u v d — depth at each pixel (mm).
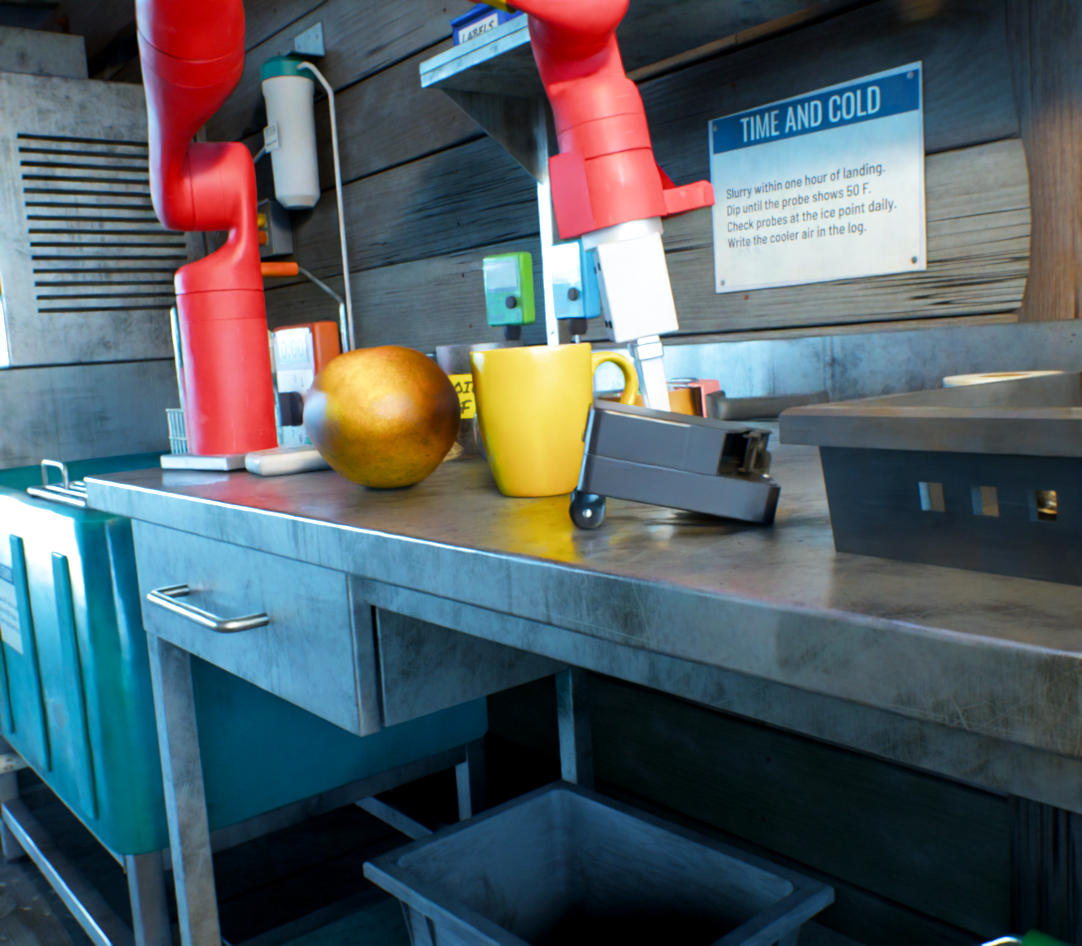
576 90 782
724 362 1299
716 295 1428
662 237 1493
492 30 1251
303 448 1049
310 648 820
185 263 2422
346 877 1967
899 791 1298
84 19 3197
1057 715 331
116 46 3096
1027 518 416
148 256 2359
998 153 1104
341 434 792
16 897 1978
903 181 1189
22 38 2957
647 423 573
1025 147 1080
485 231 1815
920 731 416
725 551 516
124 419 2342
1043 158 1059
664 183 860
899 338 1107
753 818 1496
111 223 2315
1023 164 1085
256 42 2400
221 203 1087
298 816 1524
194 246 2433
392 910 1362
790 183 1308
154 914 1398
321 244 2279
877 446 452
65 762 1524
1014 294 1109
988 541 432
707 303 1443
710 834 1568
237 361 1101
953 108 1136
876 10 1192
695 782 1579
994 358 1029
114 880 2018
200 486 974
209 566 968
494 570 563
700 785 1571
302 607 822
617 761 1716
